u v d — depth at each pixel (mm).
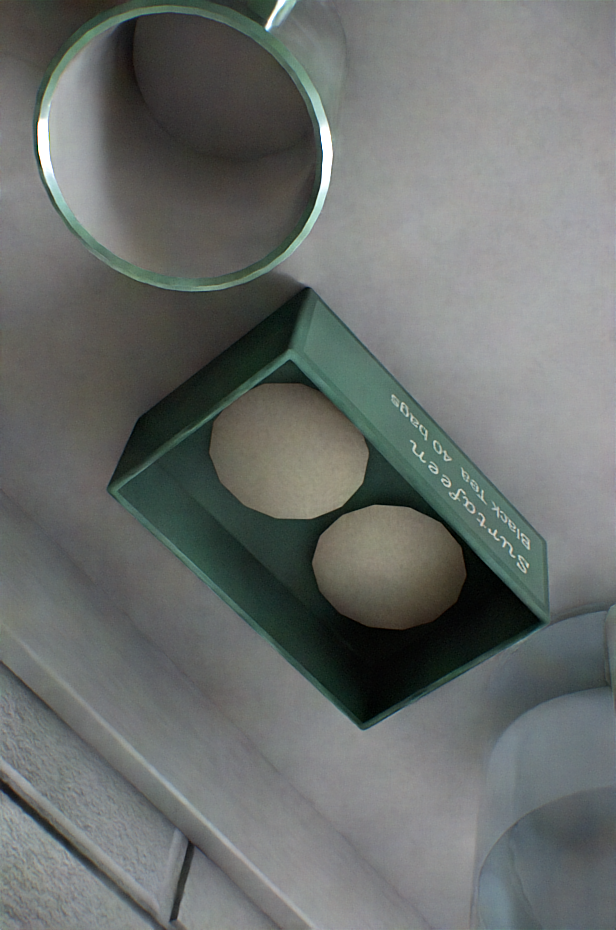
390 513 513
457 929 660
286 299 495
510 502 529
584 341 489
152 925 525
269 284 493
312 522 526
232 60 446
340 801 625
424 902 653
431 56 443
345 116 457
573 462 516
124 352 515
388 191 469
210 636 583
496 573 486
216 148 462
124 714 547
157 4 352
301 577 540
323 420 492
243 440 501
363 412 465
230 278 391
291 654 519
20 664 524
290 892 580
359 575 526
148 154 442
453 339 495
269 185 438
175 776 554
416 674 530
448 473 494
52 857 500
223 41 443
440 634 539
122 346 514
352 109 455
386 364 504
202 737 583
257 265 388
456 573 523
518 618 507
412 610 532
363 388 476
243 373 467
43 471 549
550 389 501
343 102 454
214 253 405
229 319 502
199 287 393
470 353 497
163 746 558
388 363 504
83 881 506
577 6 429
